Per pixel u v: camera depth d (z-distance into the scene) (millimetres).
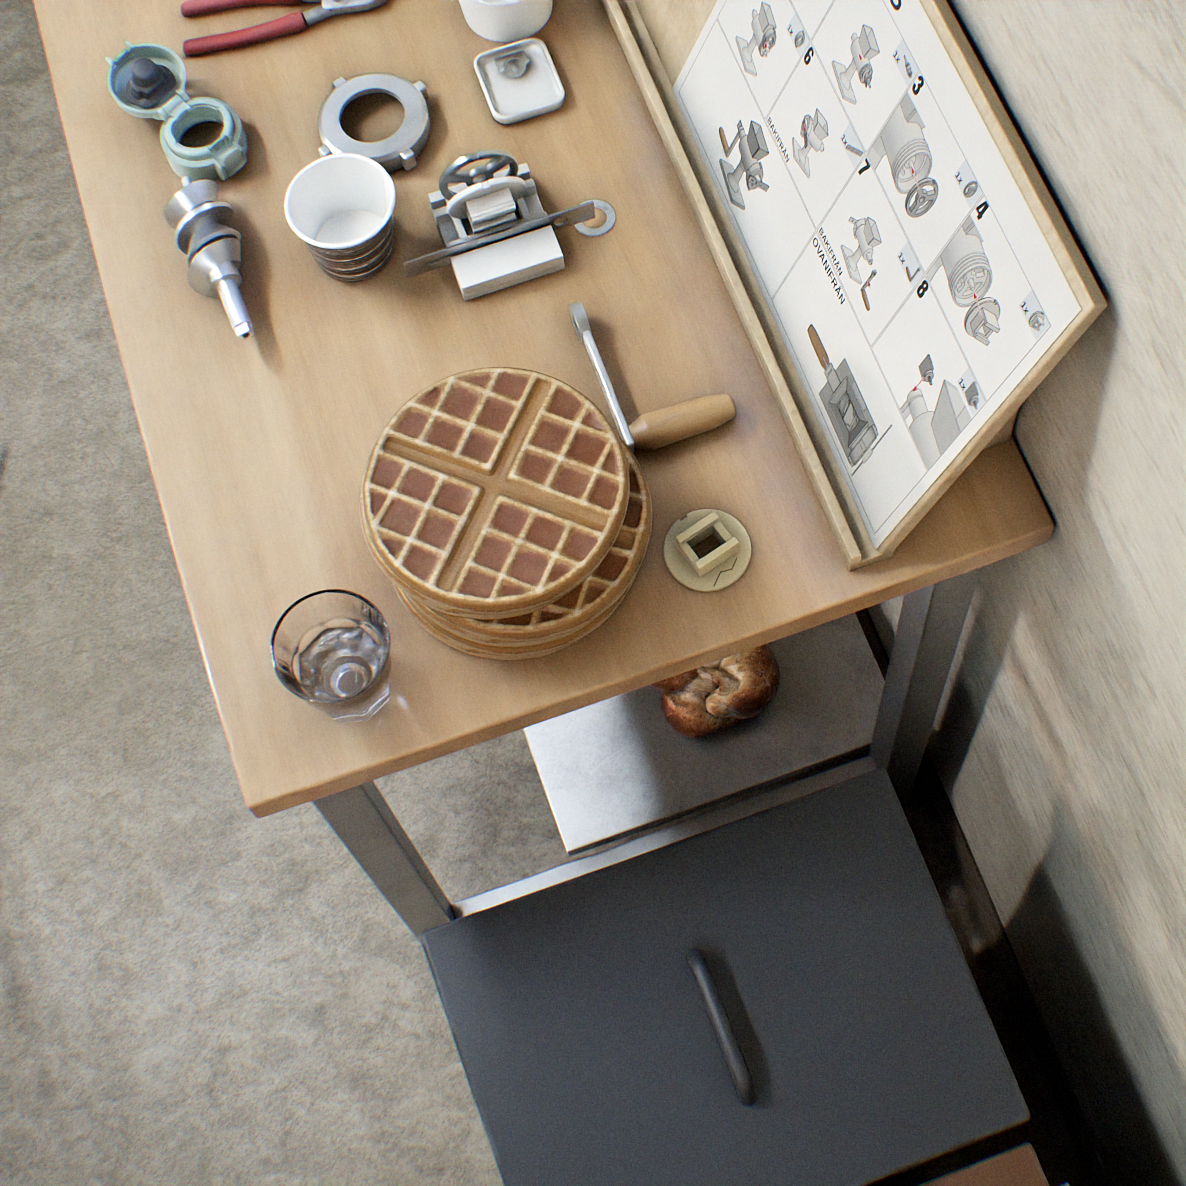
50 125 2640
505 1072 1525
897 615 2086
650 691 2091
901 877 1589
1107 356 1220
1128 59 1035
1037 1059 2105
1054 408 1355
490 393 1353
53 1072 2110
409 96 1565
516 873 2210
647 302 1510
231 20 1627
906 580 1416
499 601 1290
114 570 2365
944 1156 2073
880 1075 1522
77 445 2436
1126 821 1507
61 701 2295
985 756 1904
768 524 1433
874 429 1391
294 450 1459
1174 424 1148
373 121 1582
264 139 1576
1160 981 1555
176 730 2280
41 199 2589
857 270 1381
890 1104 1512
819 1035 1536
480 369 1361
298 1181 2063
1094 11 1056
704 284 1516
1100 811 1570
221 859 2216
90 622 2337
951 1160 2071
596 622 1367
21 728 2281
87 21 1629
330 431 1466
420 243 1533
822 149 1398
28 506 2401
